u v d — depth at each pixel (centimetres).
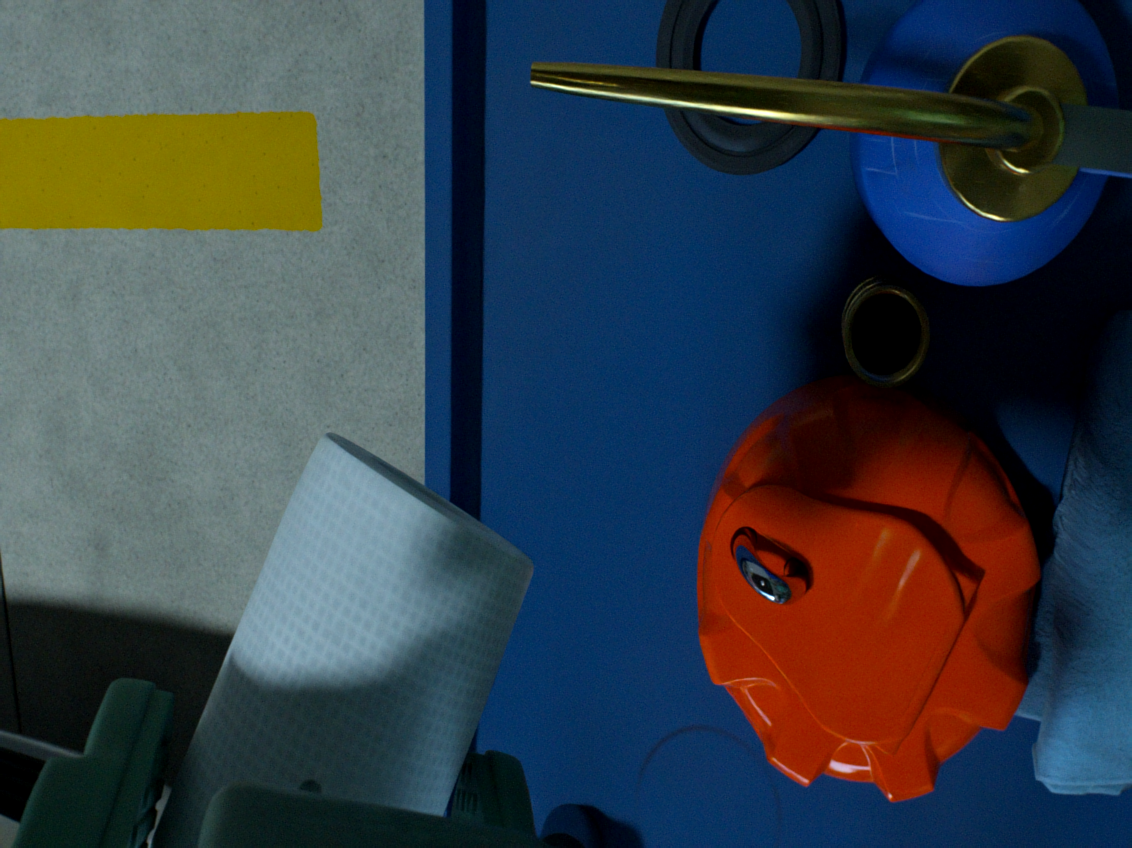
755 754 44.7
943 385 40.2
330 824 8.7
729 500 38.8
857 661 37.1
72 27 134.4
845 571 37.1
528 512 45.2
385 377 132.8
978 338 39.6
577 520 44.7
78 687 152.9
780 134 39.3
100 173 137.2
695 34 39.4
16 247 142.2
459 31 41.0
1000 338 39.4
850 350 38.0
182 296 137.5
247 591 143.3
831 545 37.1
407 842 8.8
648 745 45.8
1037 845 42.5
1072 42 29.8
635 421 43.3
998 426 40.0
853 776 40.1
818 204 40.1
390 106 126.3
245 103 130.6
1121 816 41.5
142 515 145.0
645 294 42.3
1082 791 38.2
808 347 41.1
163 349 139.6
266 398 137.3
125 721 15.9
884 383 37.9
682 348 42.3
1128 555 36.0
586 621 45.5
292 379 135.9
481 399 44.8
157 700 16.8
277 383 136.6
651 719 45.6
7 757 120.3
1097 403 36.7
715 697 44.7
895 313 40.1
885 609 36.5
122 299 139.7
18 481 149.0
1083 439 37.2
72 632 151.4
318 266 132.2
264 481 139.6
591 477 44.2
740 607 38.5
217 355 137.9
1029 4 30.0
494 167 42.8
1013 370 39.5
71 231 139.7
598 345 43.1
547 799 47.5
